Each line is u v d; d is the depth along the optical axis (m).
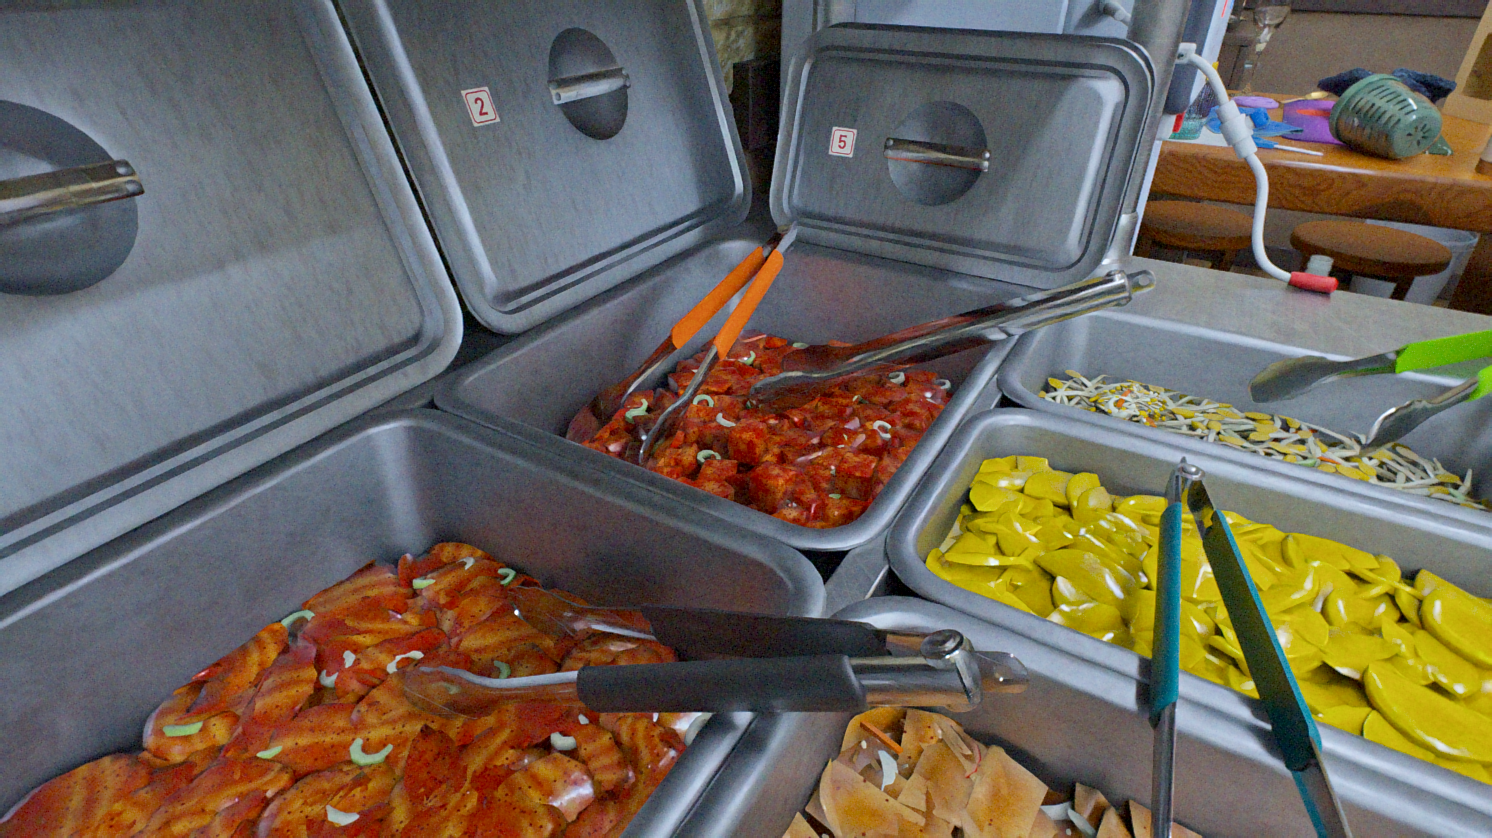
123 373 0.325
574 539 0.372
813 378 0.520
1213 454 0.377
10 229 0.313
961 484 0.372
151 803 0.294
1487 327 0.508
